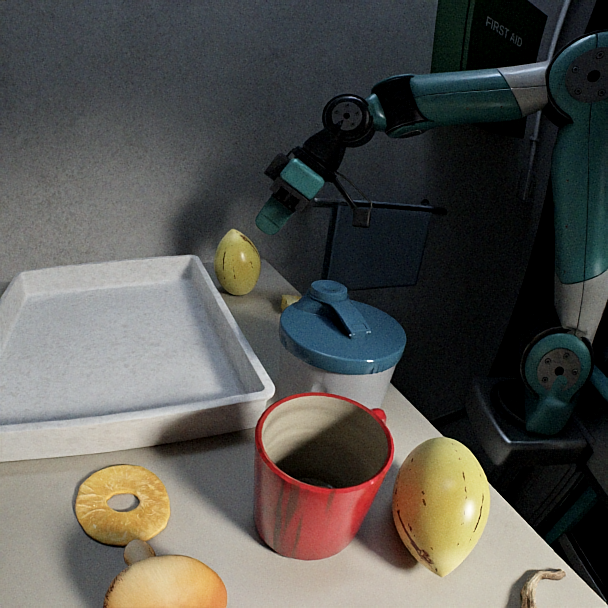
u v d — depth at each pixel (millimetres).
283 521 194
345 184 880
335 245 850
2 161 533
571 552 439
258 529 225
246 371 361
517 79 317
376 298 1095
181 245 786
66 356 378
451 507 195
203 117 675
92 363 376
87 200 654
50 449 248
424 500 205
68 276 516
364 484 176
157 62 580
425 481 215
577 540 449
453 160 979
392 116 416
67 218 650
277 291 612
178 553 209
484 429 462
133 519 220
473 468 216
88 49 510
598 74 266
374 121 426
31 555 178
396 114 411
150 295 541
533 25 712
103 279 544
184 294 557
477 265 1235
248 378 356
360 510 190
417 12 712
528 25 706
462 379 1550
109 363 381
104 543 201
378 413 247
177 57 590
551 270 4847
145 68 576
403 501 217
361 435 237
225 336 425
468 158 998
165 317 487
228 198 781
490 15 654
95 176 639
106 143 618
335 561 217
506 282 1370
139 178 681
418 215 911
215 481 271
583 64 270
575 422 448
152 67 581
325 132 437
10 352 363
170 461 282
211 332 466
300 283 960
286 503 184
